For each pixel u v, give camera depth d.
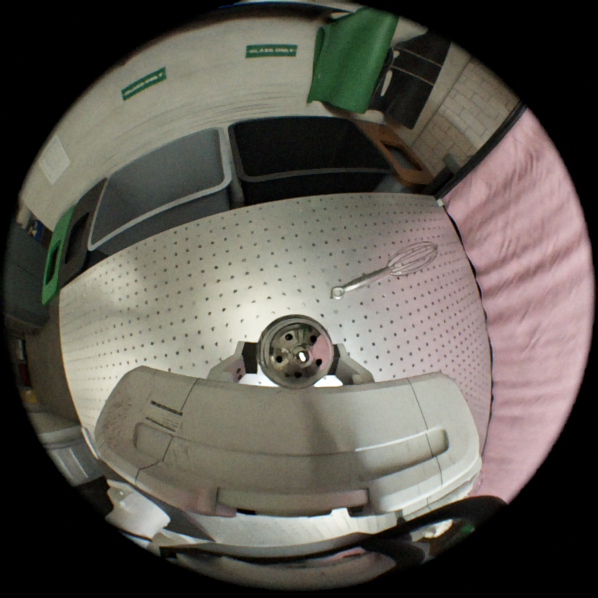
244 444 0.060
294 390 0.089
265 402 0.081
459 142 0.602
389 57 0.257
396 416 0.072
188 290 0.311
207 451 0.055
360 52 0.239
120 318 0.275
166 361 0.276
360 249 0.372
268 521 0.204
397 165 0.650
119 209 0.586
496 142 0.149
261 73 0.386
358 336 0.334
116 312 0.276
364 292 0.352
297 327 0.063
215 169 0.793
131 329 0.276
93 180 0.427
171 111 0.405
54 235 0.348
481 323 0.388
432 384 0.086
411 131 0.830
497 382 0.336
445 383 0.084
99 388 0.225
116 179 0.499
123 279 0.293
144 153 0.533
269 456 0.058
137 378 0.076
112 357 0.253
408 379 0.093
